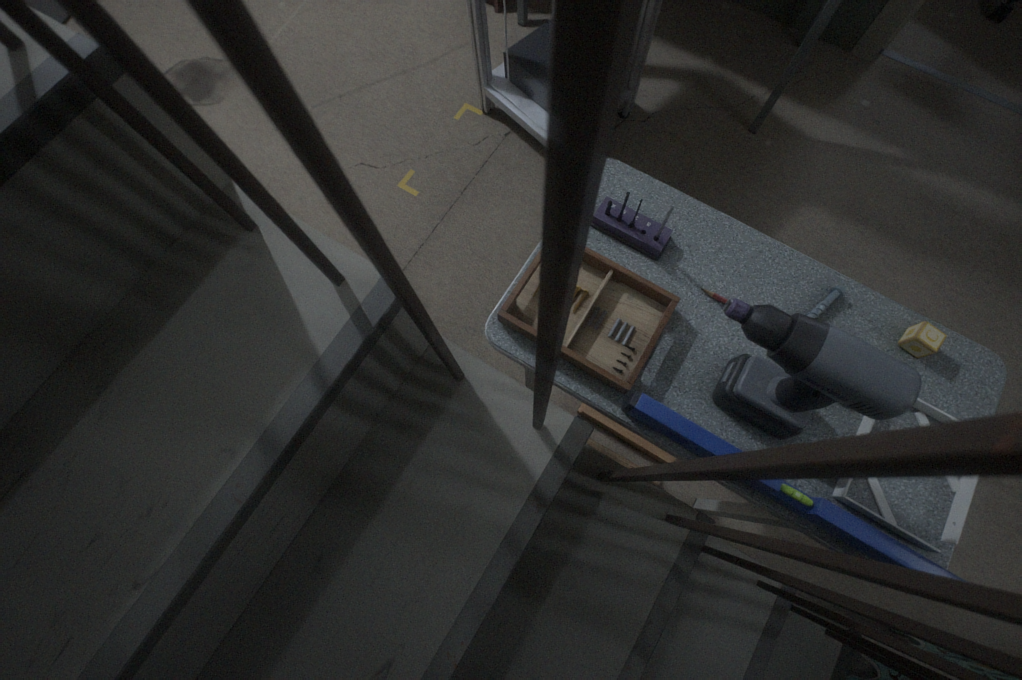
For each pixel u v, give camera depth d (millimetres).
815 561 368
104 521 443
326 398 485
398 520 616
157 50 1801
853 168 1644
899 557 529
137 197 471
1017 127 1701
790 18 1817
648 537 779
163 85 258
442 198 1601
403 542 608
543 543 776
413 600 587
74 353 493
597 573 763
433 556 603
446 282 1509
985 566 1265
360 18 1849
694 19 1851
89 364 489
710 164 1646
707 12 1863
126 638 413
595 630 738
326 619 581
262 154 1656
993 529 1293
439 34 1824
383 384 611
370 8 1865
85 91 387
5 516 444
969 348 657
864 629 625
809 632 1057
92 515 445
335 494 625
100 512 446
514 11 1861
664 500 797
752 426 625
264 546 541
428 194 1606
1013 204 1603
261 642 573
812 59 1792
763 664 880
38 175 391
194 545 436
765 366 585
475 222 1574
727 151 1663
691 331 664
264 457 461
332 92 1738
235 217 505
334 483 629
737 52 1801
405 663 567
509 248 1545
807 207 1596
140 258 507
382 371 586
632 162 1647
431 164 1642
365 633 576
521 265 1527
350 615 582
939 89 1752
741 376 585
